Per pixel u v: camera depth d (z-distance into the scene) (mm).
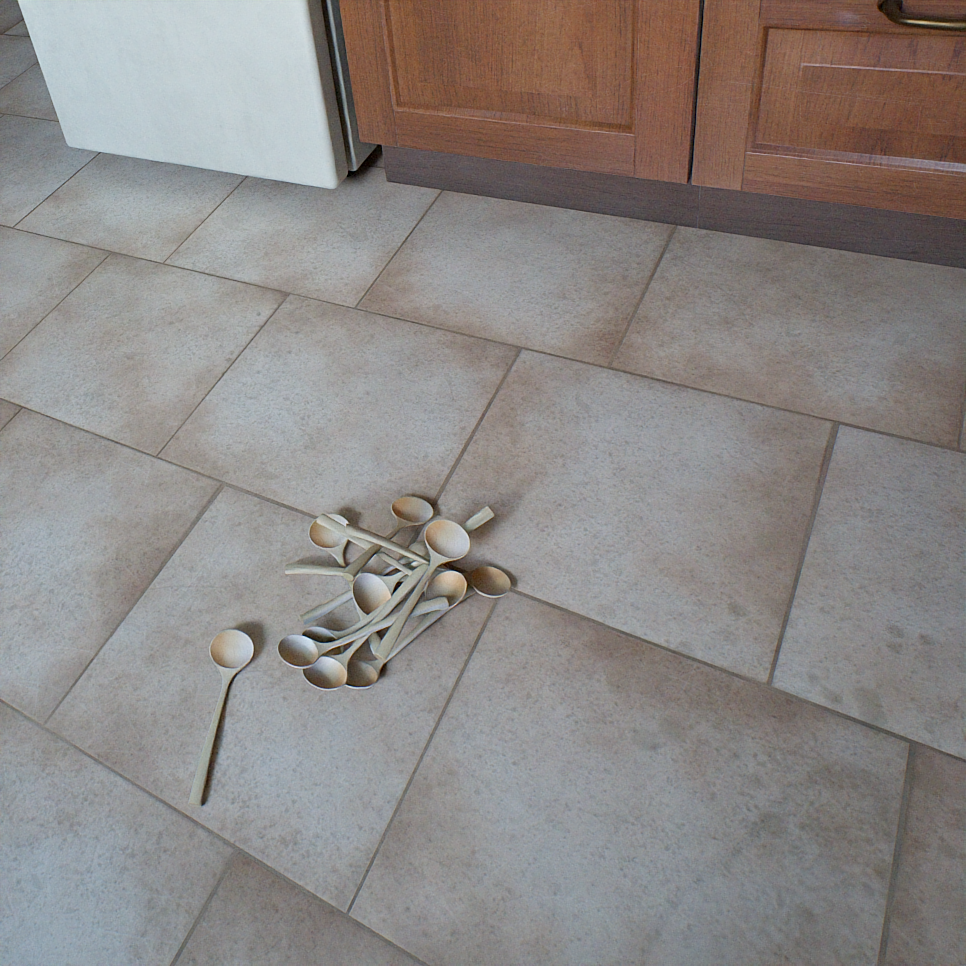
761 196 1259
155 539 1128
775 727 825
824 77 1074
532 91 1280
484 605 972
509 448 1117
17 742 969
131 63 1615
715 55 1123
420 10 1302
